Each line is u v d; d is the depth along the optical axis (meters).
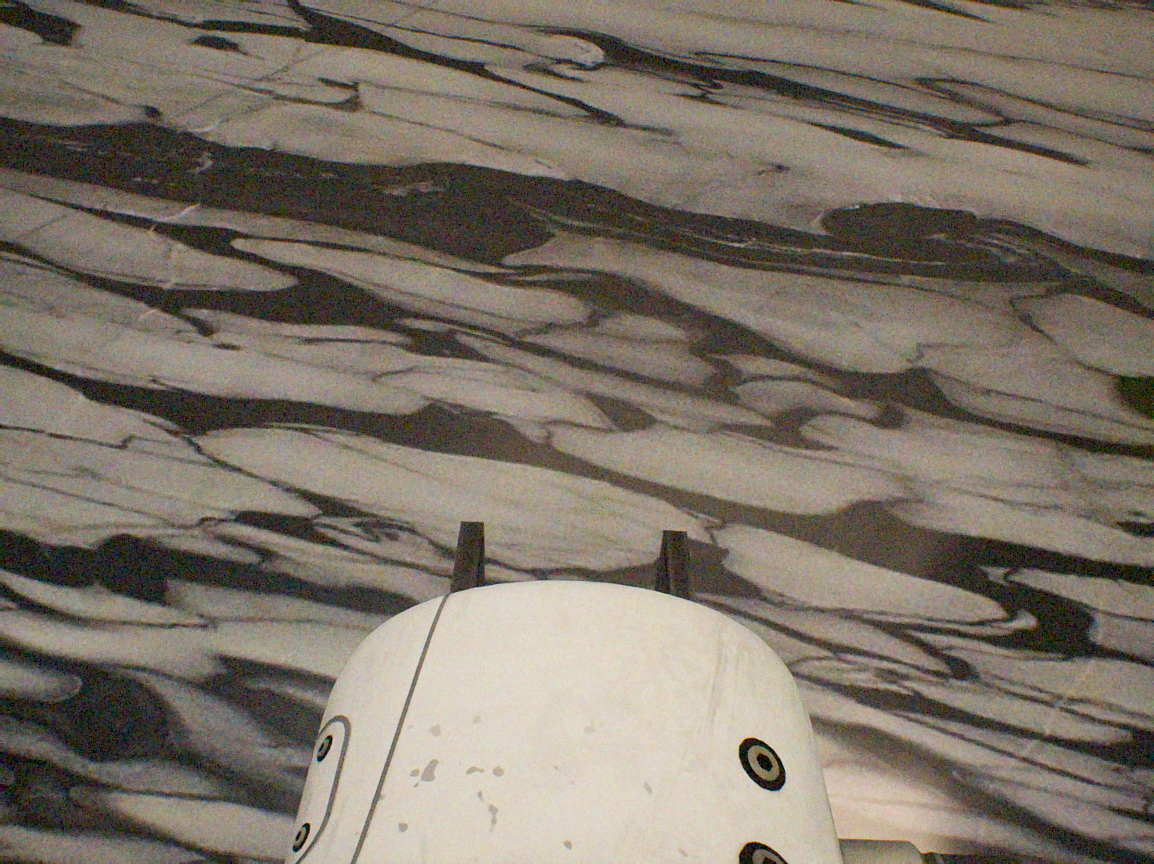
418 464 0.316
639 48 0.421
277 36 0.420
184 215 0.367
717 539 0.305
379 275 0.355
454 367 0.335
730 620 0.144
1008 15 0.438
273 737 0.272
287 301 0.348
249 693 0.278
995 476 0.319
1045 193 0.383
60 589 0.292
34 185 0.373
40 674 0.279
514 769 0.113
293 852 0.120
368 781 0.118
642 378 0.335
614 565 0.300
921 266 0.363
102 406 0.324
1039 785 0.270
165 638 0.285
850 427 0.327
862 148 0.394
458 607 0.137
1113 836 0.264
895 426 0.328
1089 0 0.445
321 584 0.295
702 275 0.359
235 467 0.314
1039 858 0.260
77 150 0.383
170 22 0.423
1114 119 0.406
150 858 0.255
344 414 0.325
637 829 0.108
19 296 0.346
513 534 0.304
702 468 0.318
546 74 0.411
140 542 0.300
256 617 0.289
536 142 0.391
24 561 0.296
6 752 0.268
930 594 0.298
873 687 0.283
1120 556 0.305
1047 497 0.315
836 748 0.274
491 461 0.317
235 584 0.294
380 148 0.387
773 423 0.327
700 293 0.354
